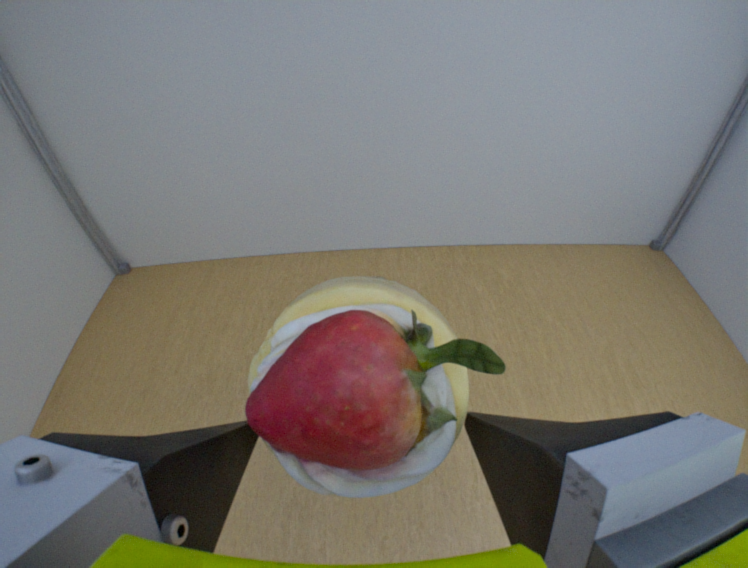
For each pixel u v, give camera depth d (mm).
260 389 71
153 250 509
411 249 536
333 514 266
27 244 313
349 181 442
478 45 299
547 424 66
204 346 408
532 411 332
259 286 486
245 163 406
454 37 293
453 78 332
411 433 66
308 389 63
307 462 77
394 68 323
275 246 526
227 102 337
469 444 312
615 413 316
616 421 55
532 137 389
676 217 473
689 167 397
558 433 56
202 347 406
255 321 438
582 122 364
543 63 308
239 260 533
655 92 312
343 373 62
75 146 335
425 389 79
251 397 71
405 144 401
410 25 284
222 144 380
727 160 342
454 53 308
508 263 508
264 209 468
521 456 58
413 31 289
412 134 390
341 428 60
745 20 206
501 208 483
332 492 79
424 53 309
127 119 326
